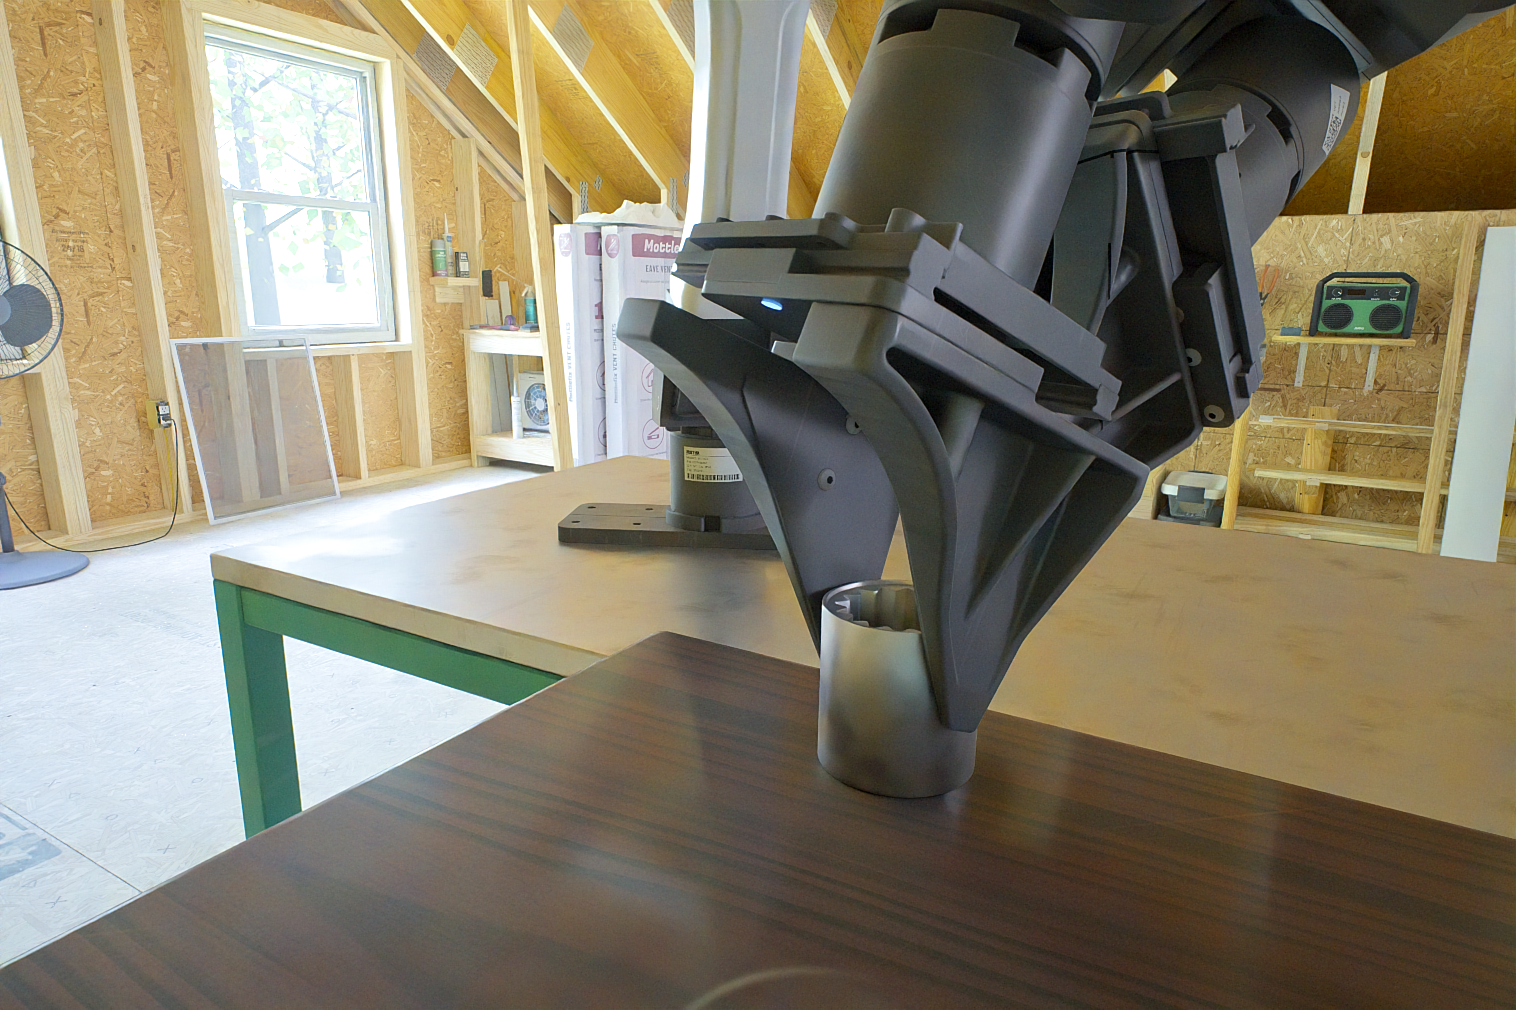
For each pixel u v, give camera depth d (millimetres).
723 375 232
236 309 3778
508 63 4545
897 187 201
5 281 2877
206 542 3438
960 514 212
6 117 3061
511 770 253
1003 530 220
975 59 199
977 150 199
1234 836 227
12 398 3290
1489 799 299
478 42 4373
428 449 4697
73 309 3412
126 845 1596
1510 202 3564
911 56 205
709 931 191
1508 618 466
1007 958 184
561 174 4949
